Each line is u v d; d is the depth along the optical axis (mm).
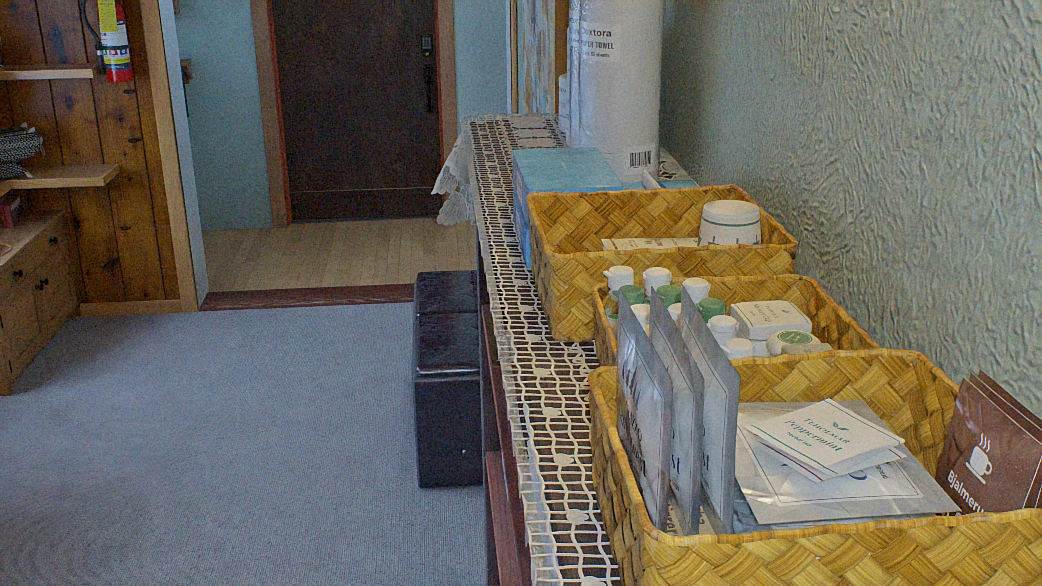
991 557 576
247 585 2973
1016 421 619
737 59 1331
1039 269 682
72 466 3609
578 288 1012
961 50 771
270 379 4234
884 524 560
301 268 5487
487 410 2188
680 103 1644
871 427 685
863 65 944
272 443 3740
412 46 5959
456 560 3071
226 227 6141
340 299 5028
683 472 638
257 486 3470
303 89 5992
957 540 570
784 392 772
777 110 1187
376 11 5874
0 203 4423
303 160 6137
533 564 690
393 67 5991
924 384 756
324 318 4835
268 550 3131
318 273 5411
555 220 1208
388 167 6194
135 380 4243
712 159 1472
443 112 5993
